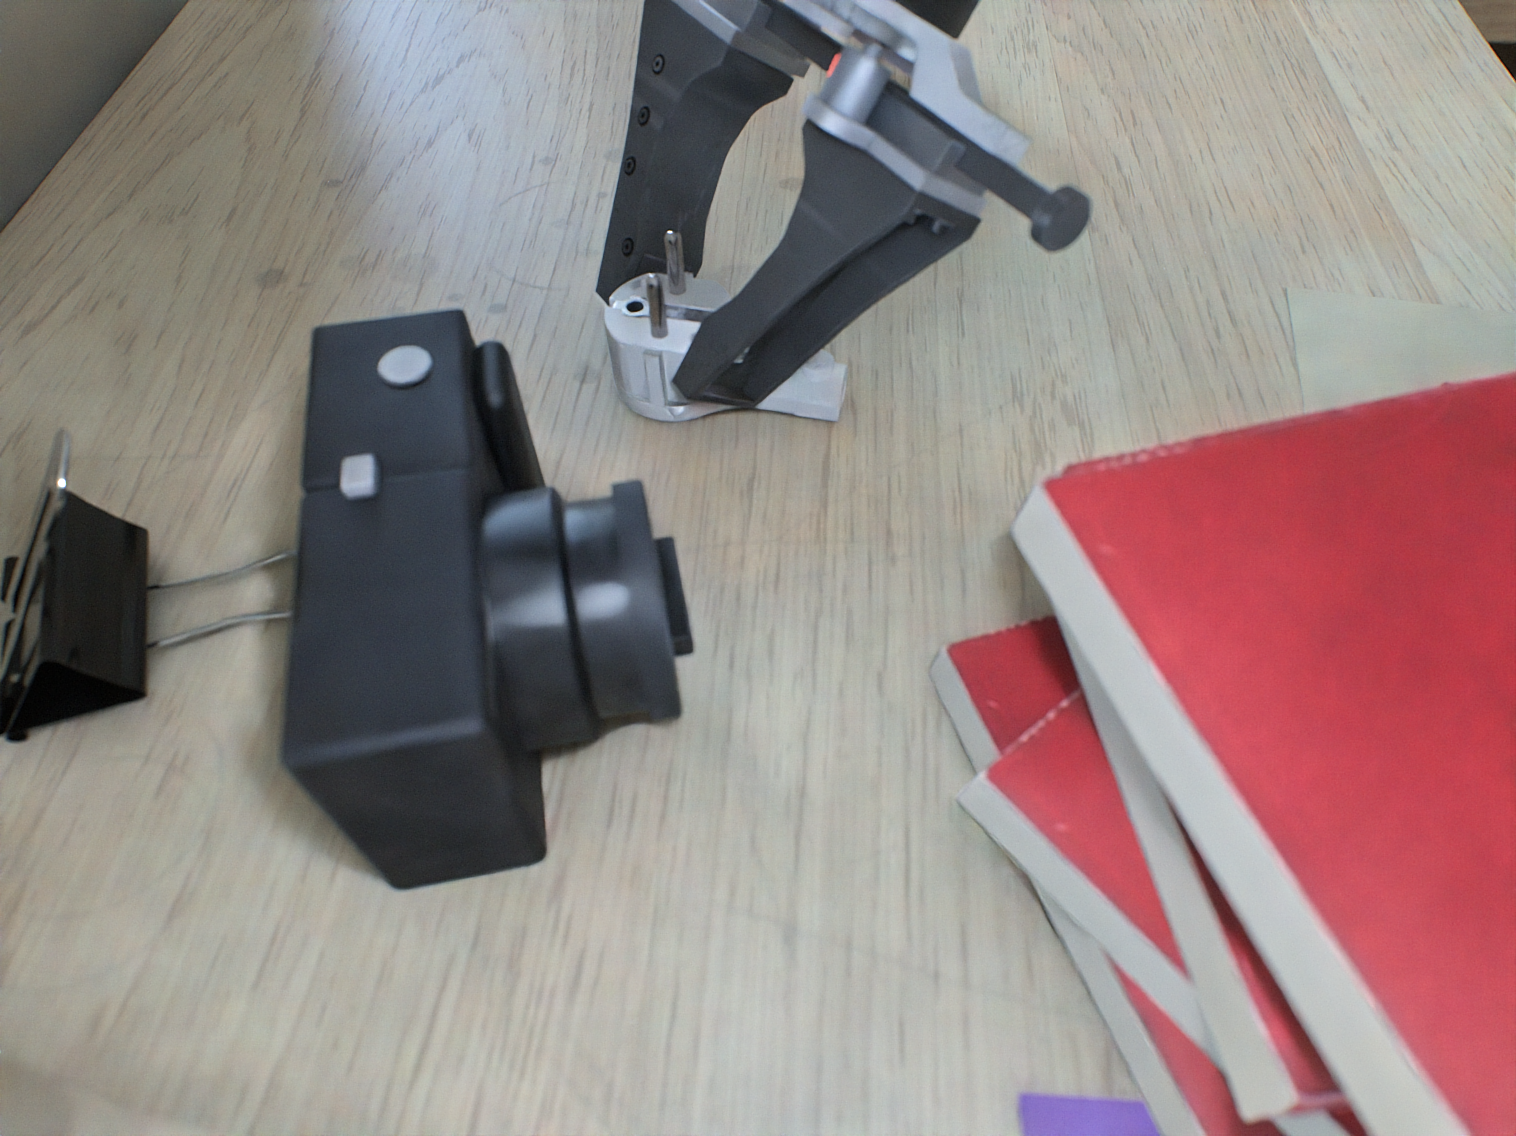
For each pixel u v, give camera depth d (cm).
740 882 21.9
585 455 29.1
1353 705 15.0
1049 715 20.2
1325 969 13.1
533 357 31.5
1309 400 30.3
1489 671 15.4
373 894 21.7
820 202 24.0
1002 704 22.2
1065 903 19.3
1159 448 20.1
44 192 36.5
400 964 20.9
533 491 21.2
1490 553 16.9
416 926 21.3
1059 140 38.6
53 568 23.4
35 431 29.7
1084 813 19.0
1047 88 40.8
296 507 28.0
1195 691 15.1
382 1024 20.2
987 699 22.2
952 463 29.0
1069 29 43.6
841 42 42.9
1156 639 15.6
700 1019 20.2
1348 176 37.2
